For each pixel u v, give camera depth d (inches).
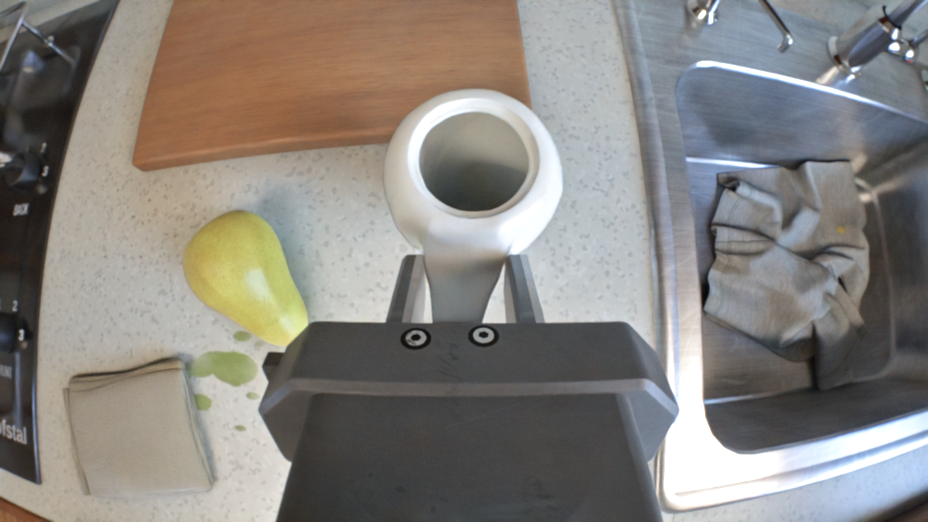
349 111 11.54
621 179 11.91
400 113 11.49
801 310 15.89
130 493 9.96
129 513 10.35
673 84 12.37
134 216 11.97
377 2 12.22
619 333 4.54
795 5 13.27
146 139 11.60
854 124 14.10
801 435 10.96
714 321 17.64
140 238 11.86
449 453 3.53
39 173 12.19
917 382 14.10
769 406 15.29
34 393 10.85
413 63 11.77
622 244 11.58
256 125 11.54
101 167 12.35
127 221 11.97
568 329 4.62
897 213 17.09
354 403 3.97
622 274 11.44
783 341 16.28
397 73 11.72
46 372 11.13
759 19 12.94
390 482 3.30
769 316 17.04
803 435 10.91
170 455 10.17
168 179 12.17
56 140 12.40
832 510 9.93
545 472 3.35
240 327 11.35
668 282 11.22
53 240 11.94
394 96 11.59
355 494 3.20
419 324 4.73
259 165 12.16
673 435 10.52
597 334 4.54
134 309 11.47
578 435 3.63
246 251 9.38
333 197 11.93
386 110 11.52
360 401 3.99
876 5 9.83
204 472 10.25
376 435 3.68
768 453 10.35
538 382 4.03
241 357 11.18
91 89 12.99
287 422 4.43
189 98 11.80
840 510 9.90
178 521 10.35
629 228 11.66
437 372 4.17
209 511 10.43
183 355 11.22
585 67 12.56
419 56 11.81
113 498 10.42
